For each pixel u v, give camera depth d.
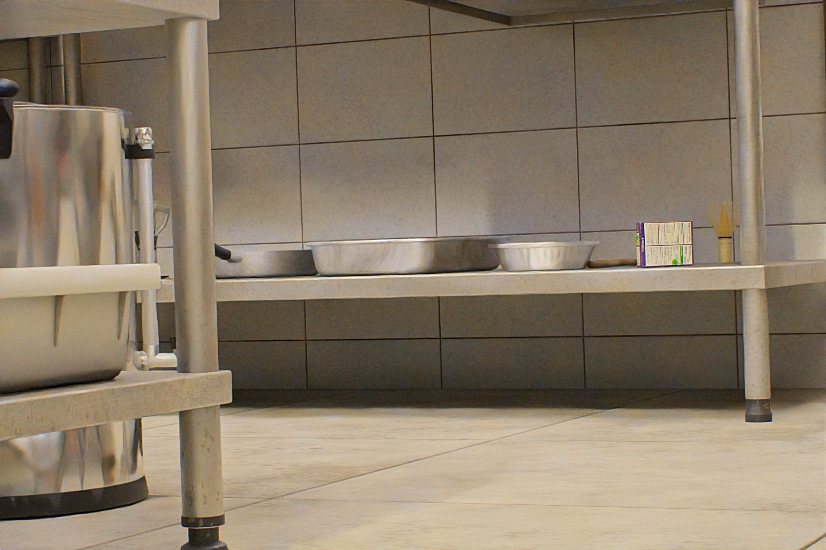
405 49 3.934
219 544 1.793
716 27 3.669
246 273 3.597
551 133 3.809
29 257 2.125
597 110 3.770
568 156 3.796
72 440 2.148
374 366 3.978
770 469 2.356
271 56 4.061
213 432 1.788
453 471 2.446
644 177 3.734
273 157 4.064
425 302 3.928
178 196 1.784
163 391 1.703
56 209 2.140
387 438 2.912
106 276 1.654
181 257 1.784
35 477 2.127
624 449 2.641
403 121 3.940
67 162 2.149
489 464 2.512
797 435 2.752
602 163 3.768
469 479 2.355
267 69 4.065
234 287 3.333
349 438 2.934
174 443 2.943
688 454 2.552
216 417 1.792
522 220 3.838
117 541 1.932
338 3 3.994
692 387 3.704
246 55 4.085
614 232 3.761
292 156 4.045
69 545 1.916
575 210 3.793
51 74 4.288
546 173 3.816
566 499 2.139
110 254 2.196
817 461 2.424
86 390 1.600
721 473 2.332
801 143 3.608
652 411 3.225
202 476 1.783
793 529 1.861
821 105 3.591
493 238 3.504
